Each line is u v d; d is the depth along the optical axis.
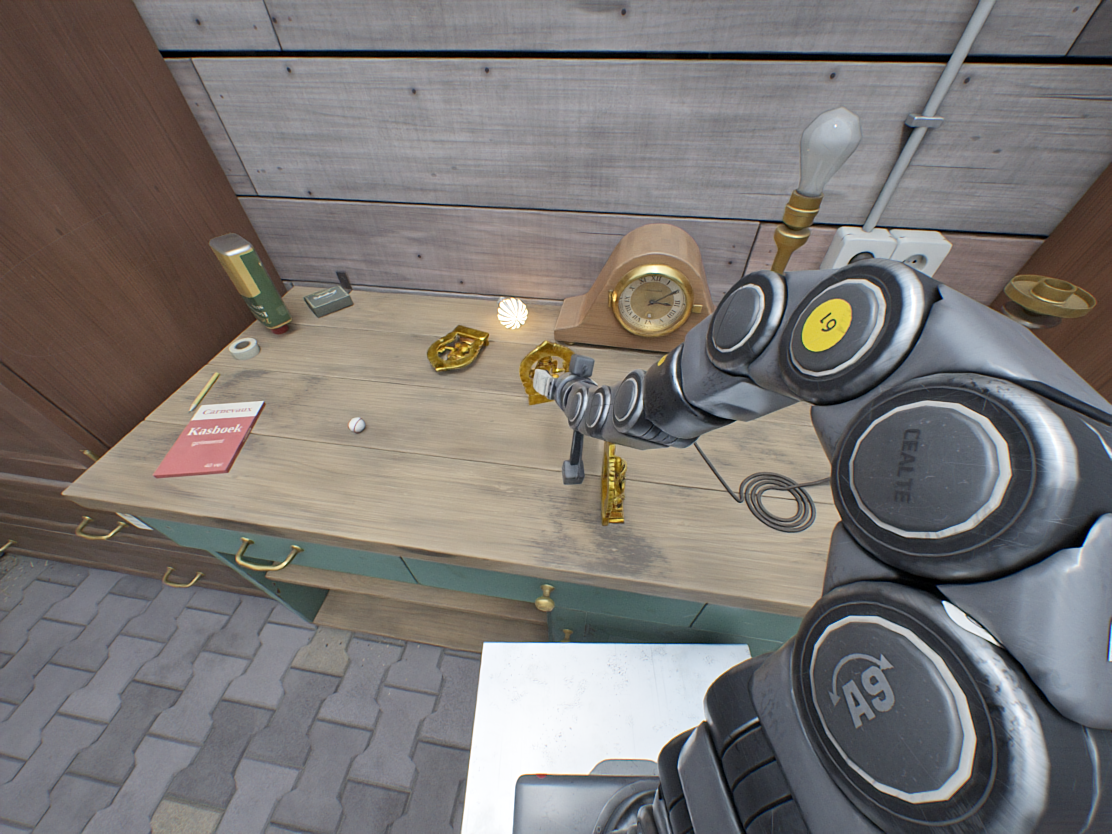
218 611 1.281
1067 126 0.591
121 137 0.656
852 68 0.583
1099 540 0.079
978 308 0.117
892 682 0.093
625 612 0.651
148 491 0.605
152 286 0.724
